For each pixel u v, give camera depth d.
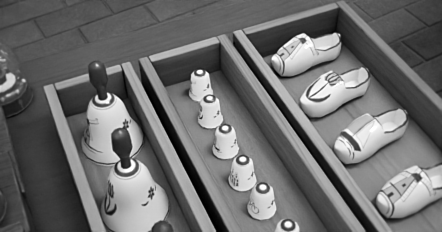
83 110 0.513
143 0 1.796
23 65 0.568
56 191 0.464
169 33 0.597
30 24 1.724
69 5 1.785
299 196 0.450
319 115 0.498
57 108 0.471
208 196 0.414
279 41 0.554
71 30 1.707
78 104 0.506
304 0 0.632
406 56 1.600
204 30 0.600
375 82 0.535
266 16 0.614
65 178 0.473
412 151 0.478
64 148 0.442
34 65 0.567
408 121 0.501
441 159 0.472
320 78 0.498
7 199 0.371
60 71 0.561
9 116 0.518
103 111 0.451
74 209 0.452
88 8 1.772
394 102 0.517
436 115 0.470
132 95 0.495
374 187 0.454
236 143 0.475
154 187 0.427
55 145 0.497
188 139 0.446
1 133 0.459
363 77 0.516
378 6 1.756
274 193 0.452
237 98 0.523
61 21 1.731
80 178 0.422
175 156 0.435
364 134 0.455
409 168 0.430
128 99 0.525
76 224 0.443
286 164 0.464
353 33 0.549
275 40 0.551
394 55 0.508
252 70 0.516
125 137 0.383
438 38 1.649
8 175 0.384
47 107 0.528
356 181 0.459
